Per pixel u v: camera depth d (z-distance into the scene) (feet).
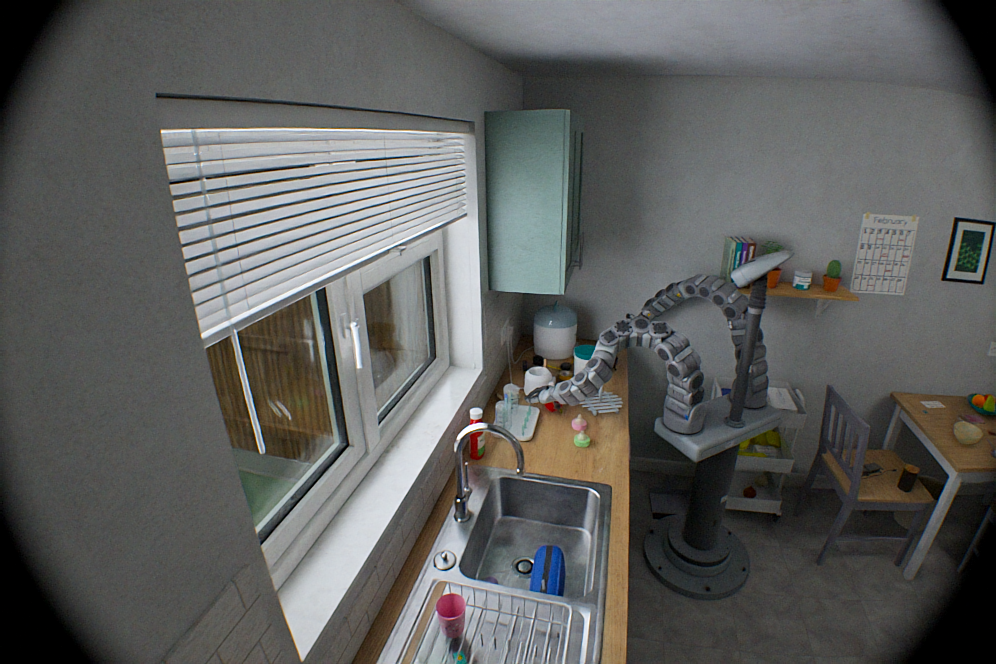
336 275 3.161
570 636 3.468
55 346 1.345
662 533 8.023
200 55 1.801
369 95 3.169
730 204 7.785
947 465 6.204
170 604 1.791
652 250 8.364
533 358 8.074
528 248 6.278
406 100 3.727
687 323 8.648
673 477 9.644
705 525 7.081
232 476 2.173
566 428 6.288
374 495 4.253
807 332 8.149
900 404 7.536
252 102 2.206
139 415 1.673
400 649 3.428
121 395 1.595
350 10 2.830
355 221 3.354
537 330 8.214
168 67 1.661
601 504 4.930
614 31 4.460
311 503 3.715
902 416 7.654
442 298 6.255
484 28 4.343
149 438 1.718
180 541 1.863
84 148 1.383
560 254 6.199
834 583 6.864
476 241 6.008
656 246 8.324
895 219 7.157
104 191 1.477
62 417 1.371
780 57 5.363
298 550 3.487
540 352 8.300
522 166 5.937
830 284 7.358
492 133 5.890
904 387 7.991
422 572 4.136
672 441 6.475
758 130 7.294
